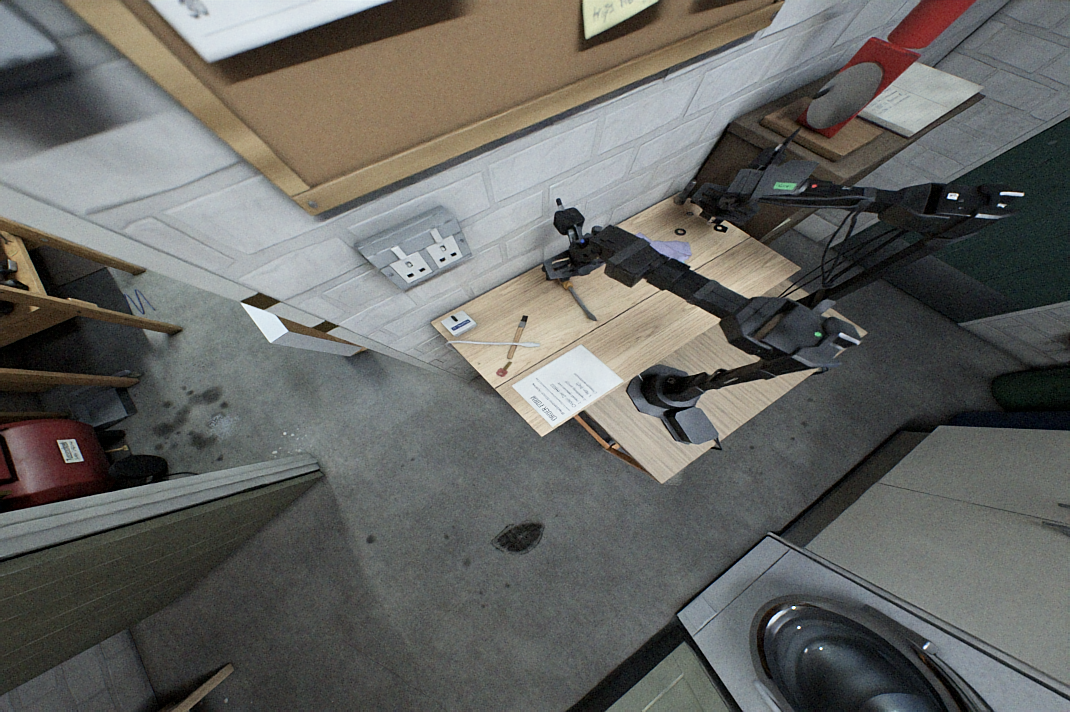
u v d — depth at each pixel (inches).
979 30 33.30
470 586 40.54
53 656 28.97
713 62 14.83
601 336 21.83
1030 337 48.35
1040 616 21.58
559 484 45.02
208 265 9.99
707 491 44.50
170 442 47.70
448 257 15.05
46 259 60.78
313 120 7.90
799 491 44.40
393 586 40.61
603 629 38.76
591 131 14.32
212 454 46.98
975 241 45.09
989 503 29.84
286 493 40.16
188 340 54.14
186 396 50.39
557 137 13.48
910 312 54.98
